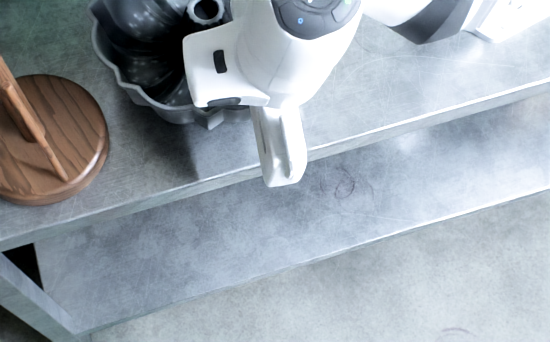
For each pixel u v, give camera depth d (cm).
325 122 97.1
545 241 182.4
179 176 94.1
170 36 99.2
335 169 163.6
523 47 101.4
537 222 183.9
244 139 96.0
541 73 100.2
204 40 72.2
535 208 185.1
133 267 155.2
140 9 100.1
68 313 151.8
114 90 97.8
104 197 92.9
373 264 179.3
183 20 93.5
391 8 66.2
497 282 178.7
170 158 94.9
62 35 100.3
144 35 99.7
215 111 86.2
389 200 161.5
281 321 174.2
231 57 71.6
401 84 99.2
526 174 164.3
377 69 99.9
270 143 77.0
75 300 152.7
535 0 102.6
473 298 177.2
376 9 67.0
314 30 58.9
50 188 90.1
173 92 96.7
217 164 94.7
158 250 156.5
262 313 174.7
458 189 162.8
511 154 165.8
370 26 102.0
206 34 72.3
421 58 100.6
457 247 181.3
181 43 95.5
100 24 93.8
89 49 99.7
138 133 95.9
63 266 154.9
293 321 174.3
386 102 98.3
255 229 158.6
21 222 91.6
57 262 155.2
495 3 96.2
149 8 100.4
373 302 176.2
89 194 93.0
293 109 77.9
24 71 98.4
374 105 98.1
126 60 97.1
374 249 180.5
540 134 167.6
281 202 160.7
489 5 96.8
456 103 98.4
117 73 87.5
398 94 98.7
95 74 98.5
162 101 95.6
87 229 157.7
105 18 94.1
